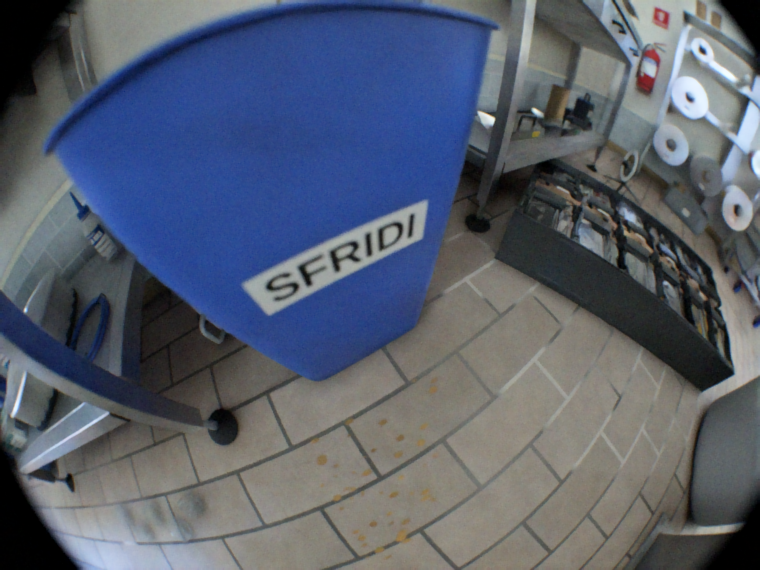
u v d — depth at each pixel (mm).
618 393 373
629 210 587
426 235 264
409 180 188
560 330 487
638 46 366
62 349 75
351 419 392
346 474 331
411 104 133
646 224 539
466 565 207
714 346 249
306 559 213
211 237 122
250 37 58
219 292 154
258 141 101
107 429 130
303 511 279
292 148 116
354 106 116
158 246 99
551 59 709
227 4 188
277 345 252
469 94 147
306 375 380
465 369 448
